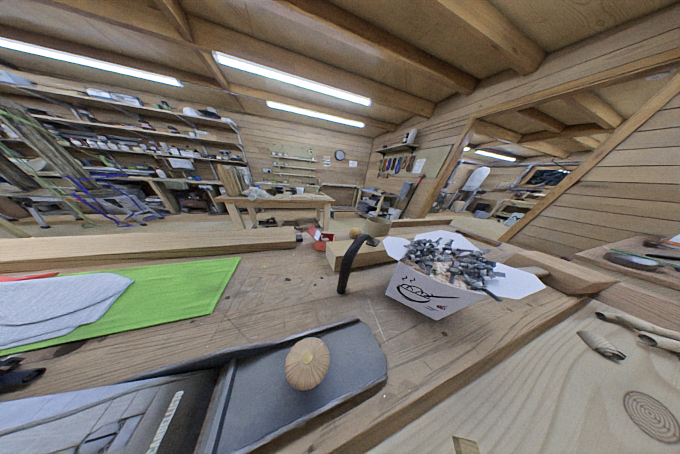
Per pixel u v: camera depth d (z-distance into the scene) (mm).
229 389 123
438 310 198
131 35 1141
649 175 774
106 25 1075
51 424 77
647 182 780
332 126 2633
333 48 1156
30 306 172
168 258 294
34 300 178
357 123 2247
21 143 1772
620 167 840
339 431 113
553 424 145
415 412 145
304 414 111
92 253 252
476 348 180
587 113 1561
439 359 166
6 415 74
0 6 988
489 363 191
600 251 501
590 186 930
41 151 1382
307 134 2711
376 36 1007
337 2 861
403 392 137
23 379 120
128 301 198
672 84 703
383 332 190
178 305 199
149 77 1453
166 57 1330
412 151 2170
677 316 277
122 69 1378
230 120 2072
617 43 812
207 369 131
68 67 1524
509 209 4361
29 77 1608
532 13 797
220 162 2584
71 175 1546
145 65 1398
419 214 2195
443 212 4765
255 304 213
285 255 343
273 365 145
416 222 642
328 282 269
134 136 2099
